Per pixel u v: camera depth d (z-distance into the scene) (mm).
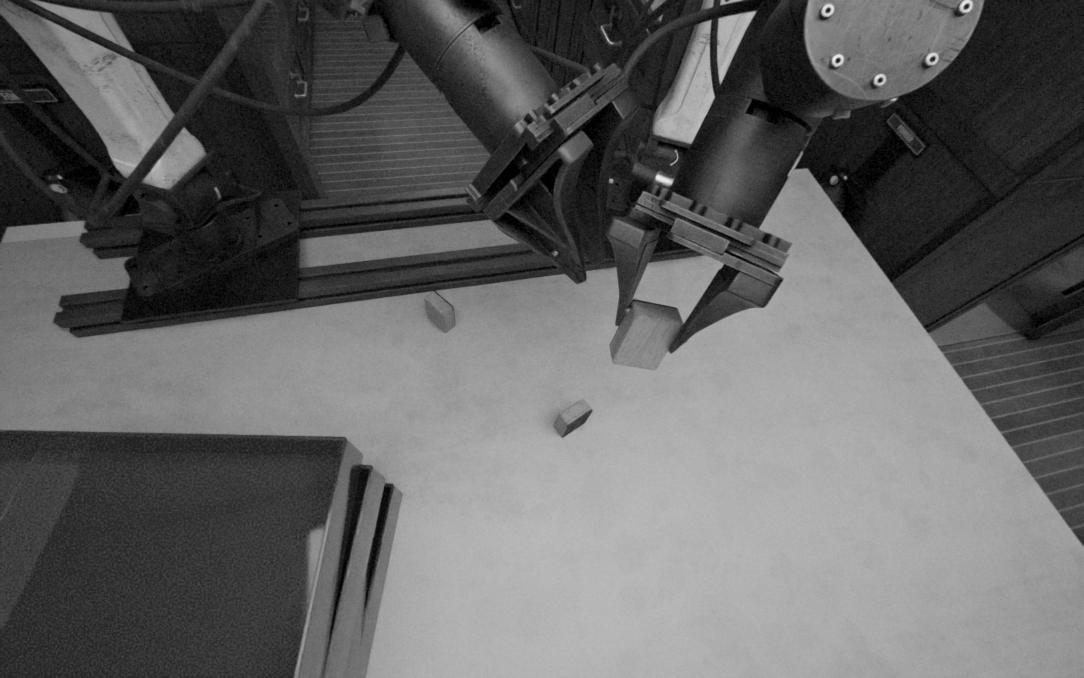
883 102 180
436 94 2321
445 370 597
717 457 577
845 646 486
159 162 435
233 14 768
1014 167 857
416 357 602
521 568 491
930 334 1871
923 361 686
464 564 488
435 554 489
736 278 227
